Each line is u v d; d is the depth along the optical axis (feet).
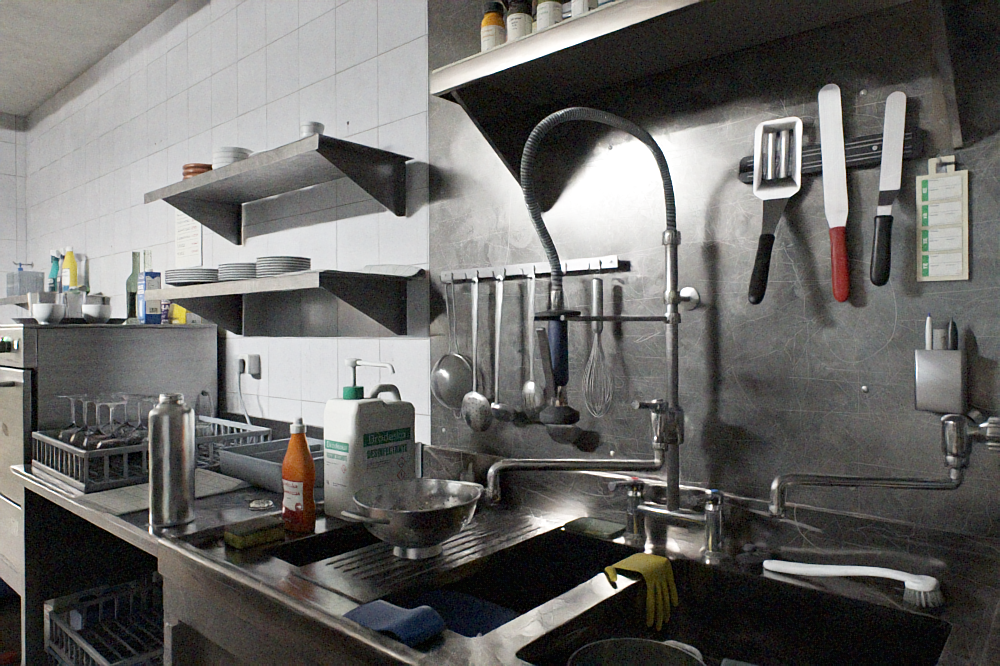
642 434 4.364
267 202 7.446
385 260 6.094
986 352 3.154
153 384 7.462
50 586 6.705
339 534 4.405
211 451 6.099
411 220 5.855
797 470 3.724
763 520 3.757
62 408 6.791
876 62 3.452
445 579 3.573
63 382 6.799
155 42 9.413
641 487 4.098
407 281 5.896
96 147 10.984
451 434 5.536
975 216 3.179
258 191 7.041
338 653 2.796
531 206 3.392
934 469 3.295
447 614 4.661
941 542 3.201
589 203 4.624
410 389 5.877
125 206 10.175
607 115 3.488
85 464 5.345
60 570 6.772
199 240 8.489
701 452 4.096
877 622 3.136
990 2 3.137
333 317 6.633
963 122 3.208
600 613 3.181
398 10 5.955
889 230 3.266
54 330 6.741
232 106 7.961
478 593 4.832
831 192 3.530
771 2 3.355
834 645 3.260
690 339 4.140
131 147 10.006
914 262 3.345
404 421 4.817
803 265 3.696
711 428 4.053
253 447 6.140
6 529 6.974
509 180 5.103
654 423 3.813
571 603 3.163
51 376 6.720
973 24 3.180
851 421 3.540
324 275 5.198
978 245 3.172
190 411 4.505
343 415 4.553
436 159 5.634
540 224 3.447
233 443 7.450
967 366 3.203
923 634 3.014
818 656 3.308
